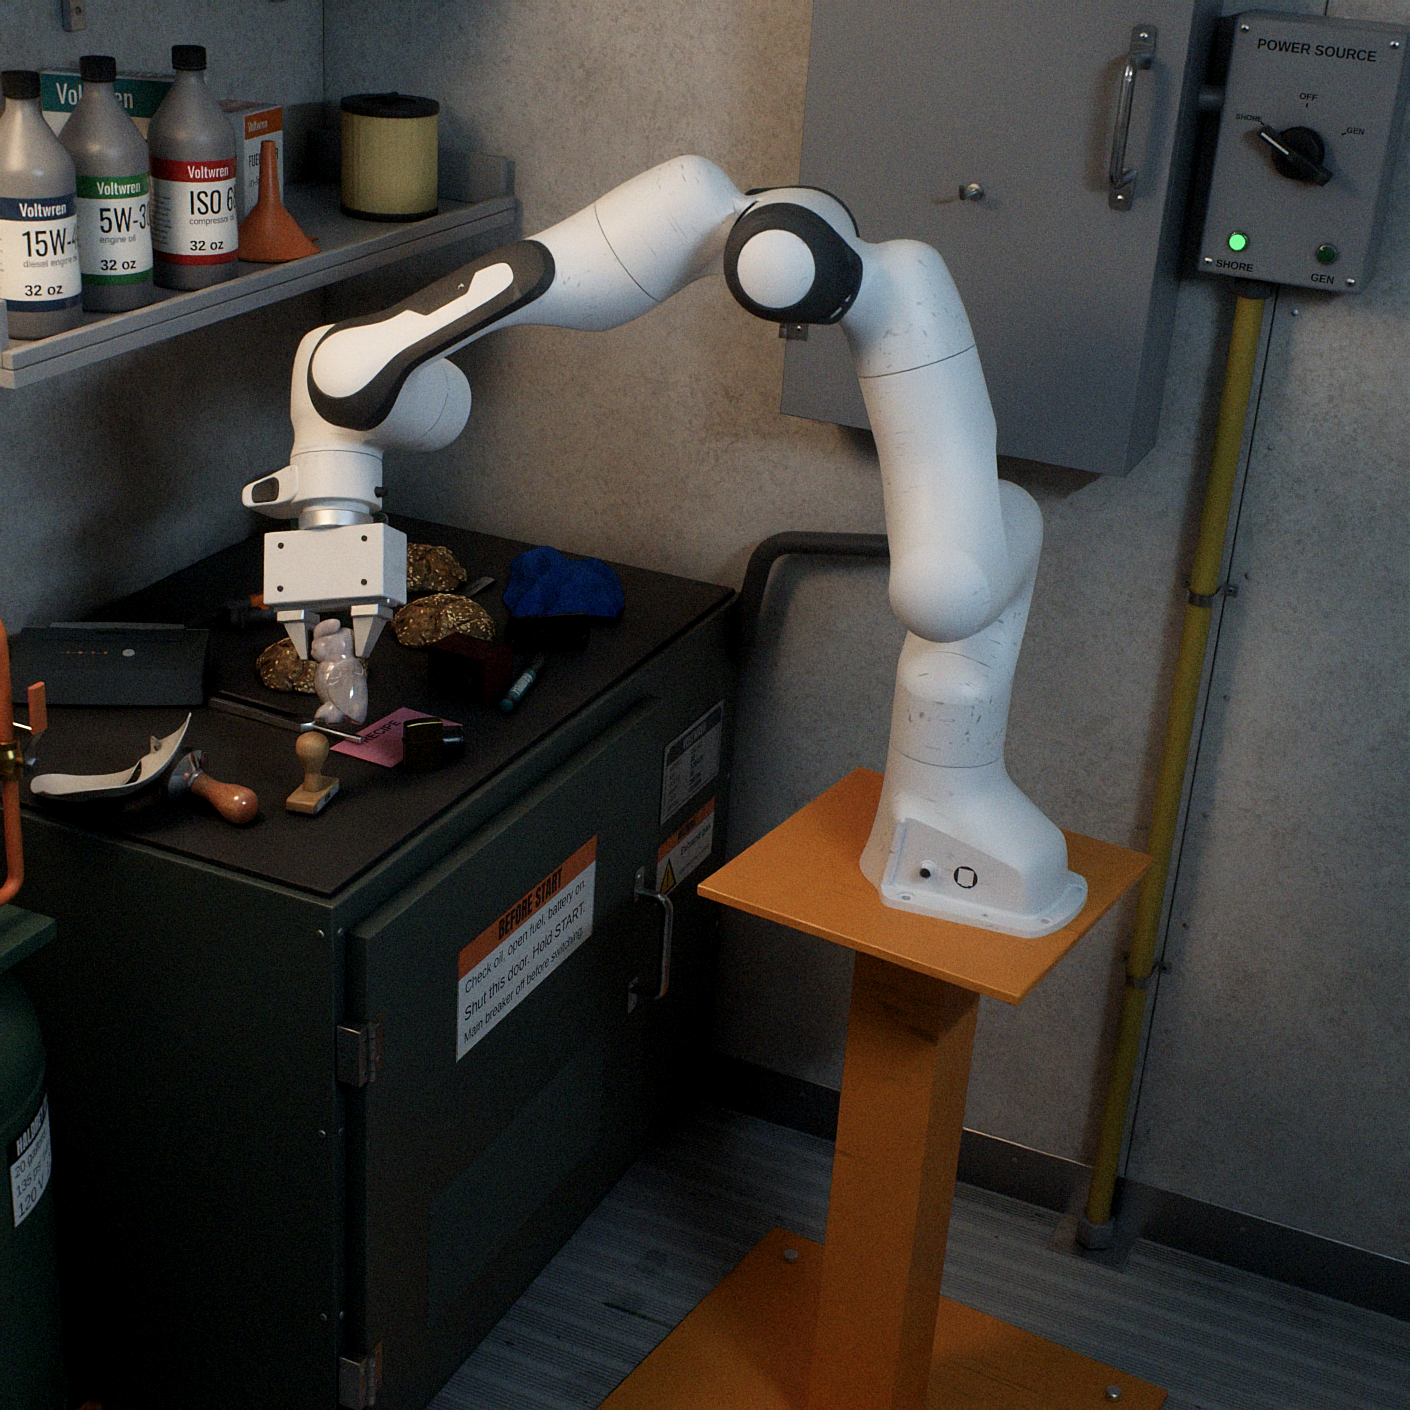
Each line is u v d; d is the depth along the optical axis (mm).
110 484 2577
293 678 2381
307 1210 2137
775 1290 2715
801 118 2536
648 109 2612
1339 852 2575
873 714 2771
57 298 2031
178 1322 2277
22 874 1979
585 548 2864
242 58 2623
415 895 2085
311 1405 2235
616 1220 2846
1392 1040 2630
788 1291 2714
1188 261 2408
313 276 2341
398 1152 2165
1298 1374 2653
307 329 2877
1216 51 2319
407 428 2072
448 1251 2330
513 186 2723
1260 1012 2690
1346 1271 2764
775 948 2960
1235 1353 2681
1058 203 2305
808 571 2739
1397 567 2430
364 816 2133
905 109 2339
